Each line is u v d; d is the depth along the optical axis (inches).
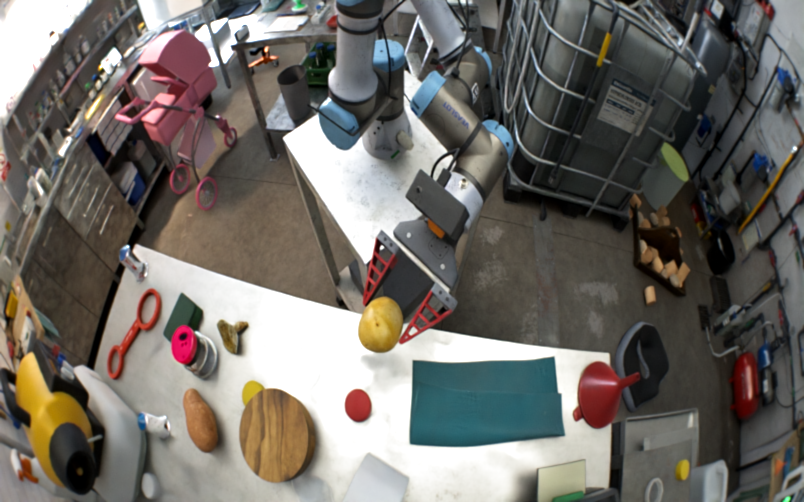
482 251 63.83
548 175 61.09
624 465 17.73
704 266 59.41
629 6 40.55
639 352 50.44
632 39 33.07
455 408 18.49
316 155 27.59
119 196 55.72
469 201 15.14
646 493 15.69
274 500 15.65
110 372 17.91
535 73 51.51
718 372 43.87
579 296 58.27
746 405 29.17
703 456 35.20
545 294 58.77
